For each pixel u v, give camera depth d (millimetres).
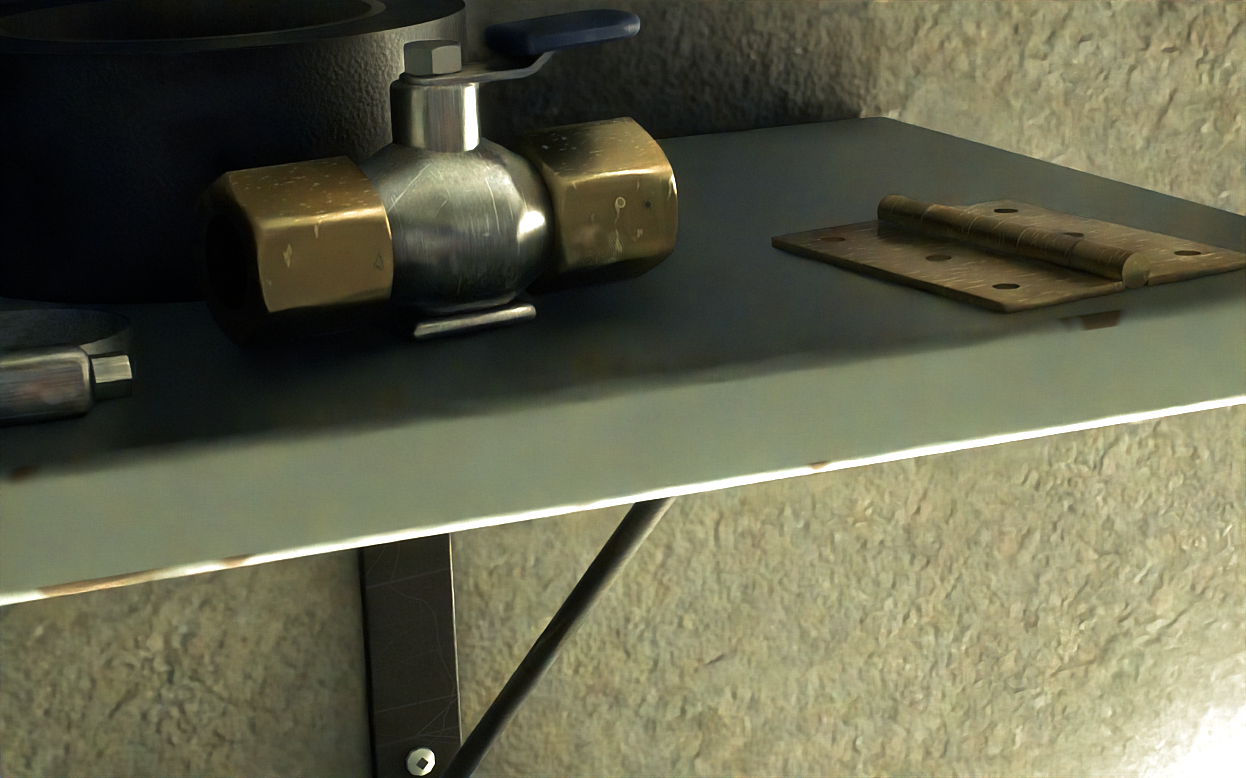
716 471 440
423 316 461
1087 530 747
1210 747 784
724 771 716
